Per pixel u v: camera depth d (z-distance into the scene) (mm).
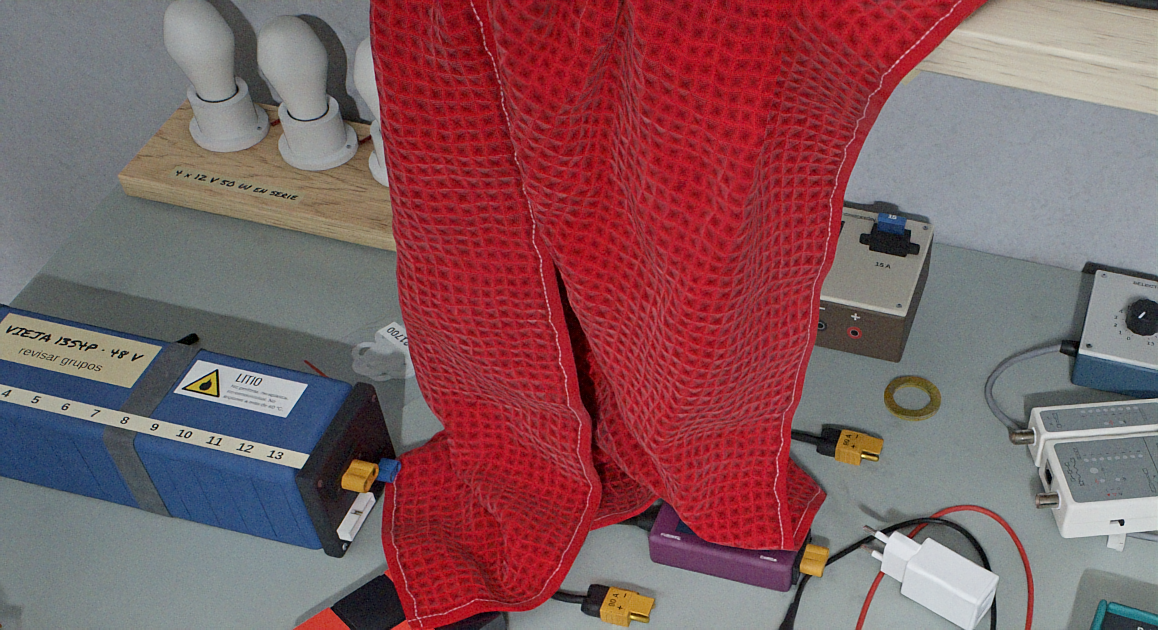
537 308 744
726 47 590
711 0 583
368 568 834
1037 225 1004
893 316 918
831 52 589
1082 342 926
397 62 635
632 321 720
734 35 587
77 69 1108
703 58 594
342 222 977
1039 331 982
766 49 589
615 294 711
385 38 629
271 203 984
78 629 798
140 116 1132
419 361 820
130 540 837
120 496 838
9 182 1234
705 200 643
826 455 901
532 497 847
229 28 969
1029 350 970
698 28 590
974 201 1001
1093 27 582
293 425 801
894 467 901
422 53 629
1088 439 878
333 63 1042
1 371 814
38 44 1097
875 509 880
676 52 592
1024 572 857
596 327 736
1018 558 863
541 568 815
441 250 723
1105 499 844
